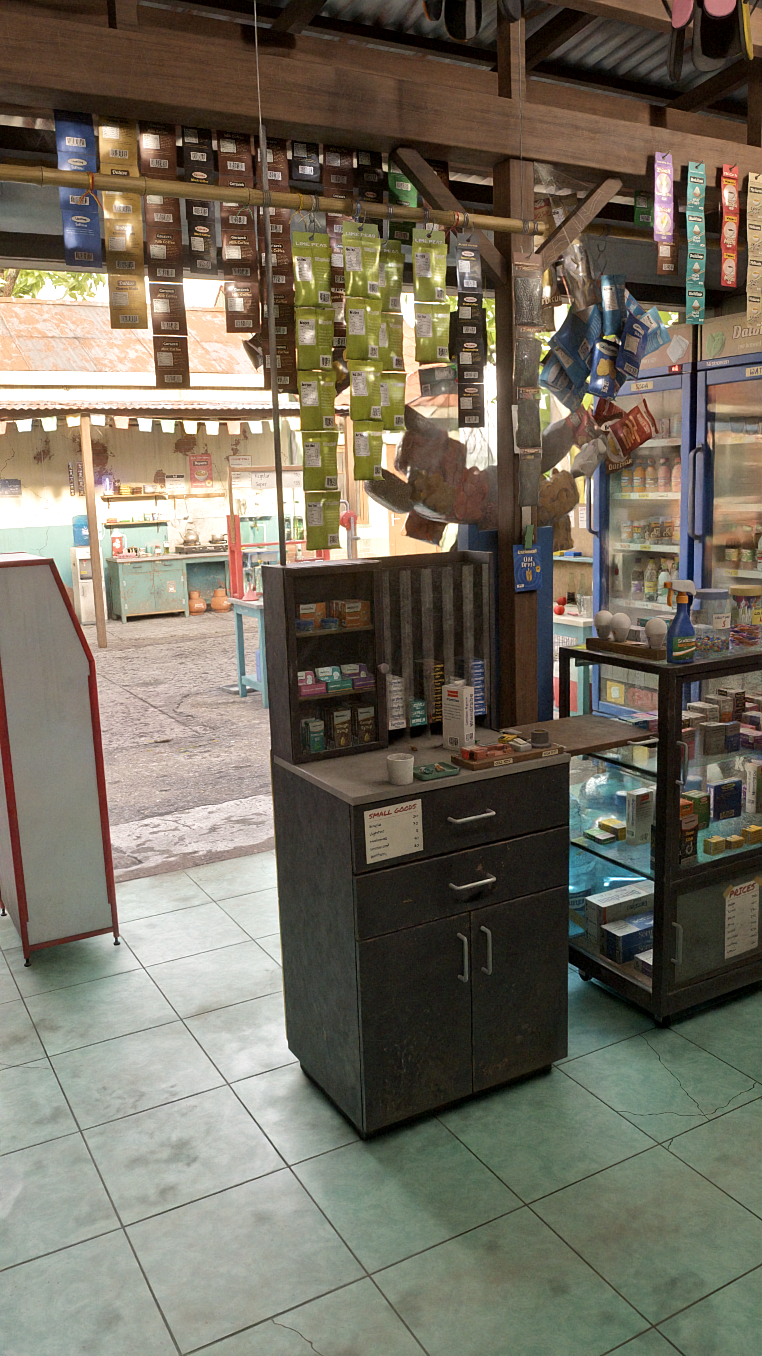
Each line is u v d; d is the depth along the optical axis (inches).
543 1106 102.20
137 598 483.91
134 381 484.29
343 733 103.30
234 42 108.25
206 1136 99.19
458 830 95.43
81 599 478.04
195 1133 99.70
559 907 103.09
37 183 76.75
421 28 125.04
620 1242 83.28
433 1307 77.31
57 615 131.67
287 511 538.14
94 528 402.11
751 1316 75.09
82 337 508.31
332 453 93.09
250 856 174.69
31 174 76.11
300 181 147.98
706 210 201.26
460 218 94.43
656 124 137.29
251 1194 90.70
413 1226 86.07
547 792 100.04
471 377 97.22
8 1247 84.77
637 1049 111.79
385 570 106.51
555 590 252.10
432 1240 84.36
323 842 95.77
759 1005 119.93
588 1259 81.57
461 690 101.21
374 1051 94.50
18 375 458.61
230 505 291.16
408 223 104.97
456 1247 83.49
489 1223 86.12
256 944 140.99
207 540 518.89
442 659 111.62
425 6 64.59
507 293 107.52
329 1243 84.41
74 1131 100.47
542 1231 84.92
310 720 102.76
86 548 475.76
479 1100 103.62
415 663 109.08
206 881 164.20
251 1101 104.73
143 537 502.72
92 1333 75.65
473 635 112.23
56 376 466.68
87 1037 118.03
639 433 143.58
